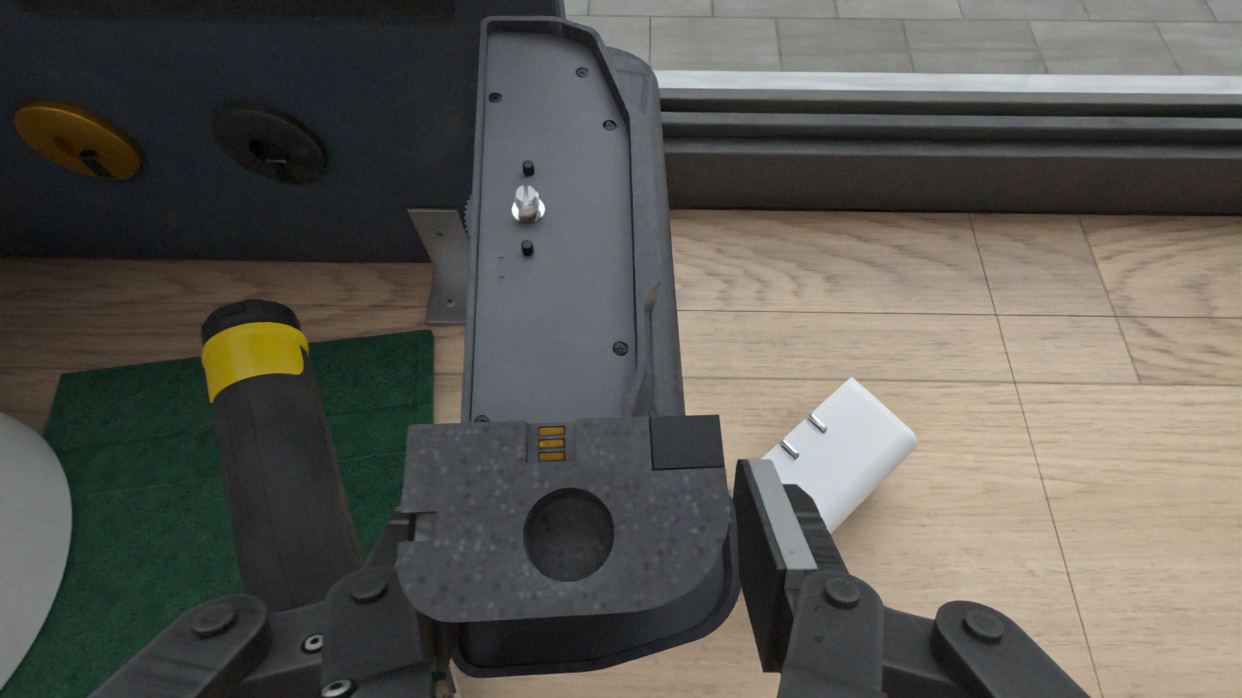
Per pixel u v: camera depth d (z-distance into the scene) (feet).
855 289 1.434
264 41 0.945
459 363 1.348
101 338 1.373
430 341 1.354
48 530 1.112
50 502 1.136
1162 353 1.363
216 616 0.285
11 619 1.035
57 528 1.133
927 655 0.306
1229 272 1.458
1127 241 1.496
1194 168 1.399
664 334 0.571
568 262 0.555
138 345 1.365
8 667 1.049
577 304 0.541
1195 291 1.434
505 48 0.644
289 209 1.284
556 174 0.590
